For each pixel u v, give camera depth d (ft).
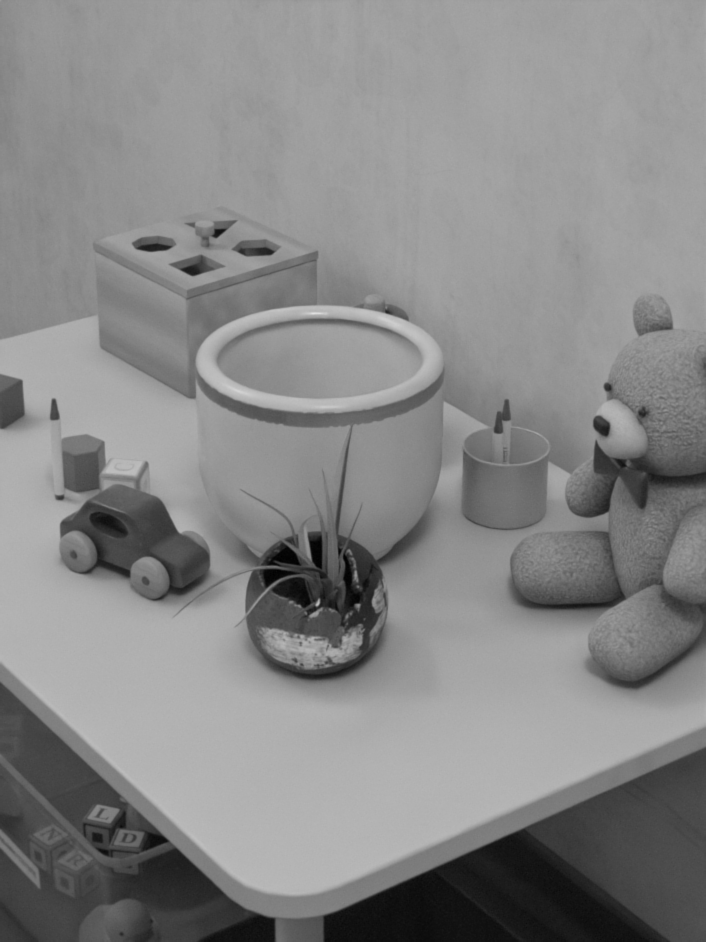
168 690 5.379
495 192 6.492
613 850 6.882
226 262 6.824
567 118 6.142
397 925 6.762
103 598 5.758
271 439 5.585
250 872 4.760
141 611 5.702
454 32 6.450
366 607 5.363
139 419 6.676
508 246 6.509
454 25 6.442
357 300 7.236
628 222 6.049
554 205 6.287
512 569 5.708
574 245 6.262
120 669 5.460
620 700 5.350
